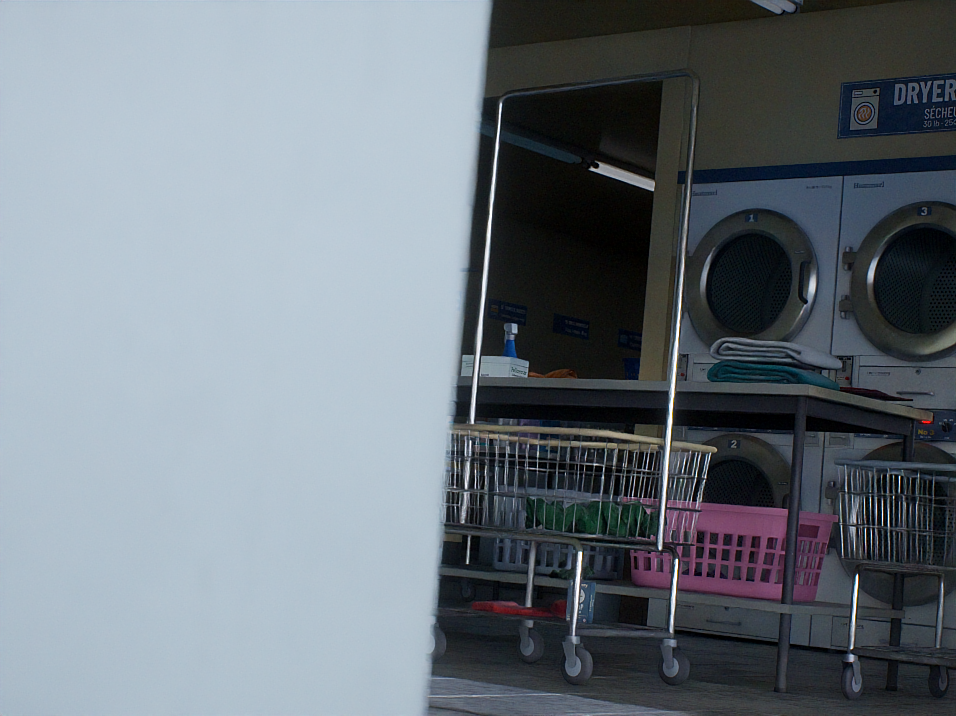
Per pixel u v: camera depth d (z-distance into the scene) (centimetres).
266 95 75.1
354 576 79.2
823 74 812.6
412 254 81.7
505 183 1293.1
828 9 813.9
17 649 66.3
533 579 566.3
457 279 84.0
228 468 73.8
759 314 895.3
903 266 827.8
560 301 1482.8
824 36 814.6
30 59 66.4
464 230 84.4
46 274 67.1
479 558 1273.0
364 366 79.5
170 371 71.5
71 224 67.9
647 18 853.2
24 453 66.4
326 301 77.8
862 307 780.7
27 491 66.5
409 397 81.7
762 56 833.2
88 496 68.6
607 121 1071.9
